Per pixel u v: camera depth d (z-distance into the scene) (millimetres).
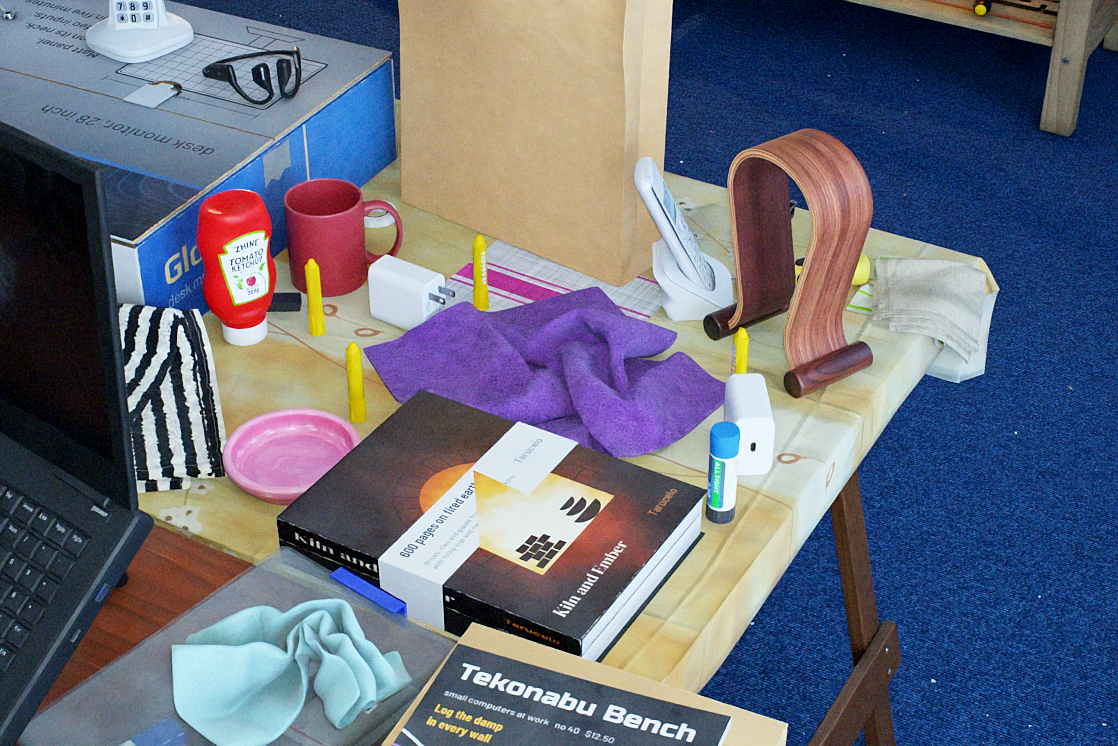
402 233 1959
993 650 2582
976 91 3993
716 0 4382
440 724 1306
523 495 1593
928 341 1900
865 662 2192
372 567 1535
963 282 1950
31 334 1309
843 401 1786
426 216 2080
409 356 1846
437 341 1852
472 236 2044
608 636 1505
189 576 1570
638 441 1713
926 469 2916
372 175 2148
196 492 1675
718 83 4023
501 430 1669
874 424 1808
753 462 1687
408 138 2056
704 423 1762
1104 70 4078
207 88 2040
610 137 1875
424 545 1539
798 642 2597
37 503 1369
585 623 1461
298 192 1944
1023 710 2487
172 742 1392
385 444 1653
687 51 4155
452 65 1964
